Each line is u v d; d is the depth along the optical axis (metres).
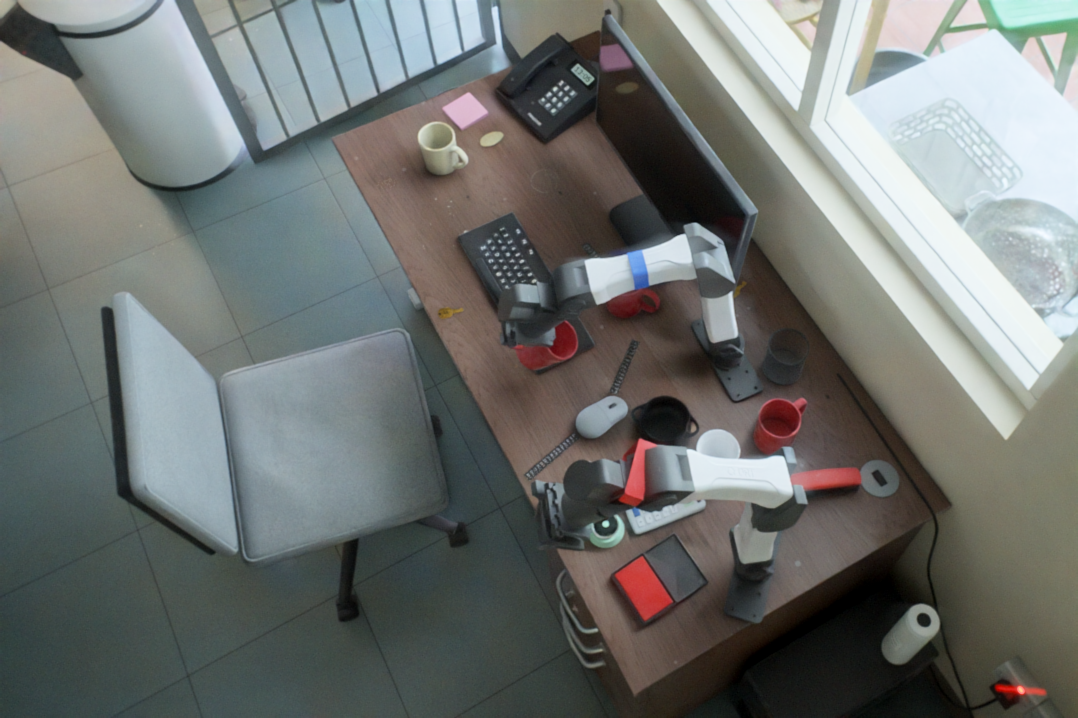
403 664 2.672
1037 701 2.134
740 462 1.620
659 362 2.269
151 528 2.833
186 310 3.147
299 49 3.641
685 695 2.350
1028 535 1.928
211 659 2.677
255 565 2.340
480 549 2.811
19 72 3.566
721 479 1.584
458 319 2.314
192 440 2.233
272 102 3.251
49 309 3.144
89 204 3.322
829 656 2.343
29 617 2.726
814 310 2.311
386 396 2.507
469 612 2.733
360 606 2.738
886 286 1.996
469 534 2.830
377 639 2.700
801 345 2.294
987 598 2.184
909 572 2.479
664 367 2.264
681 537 2.085
